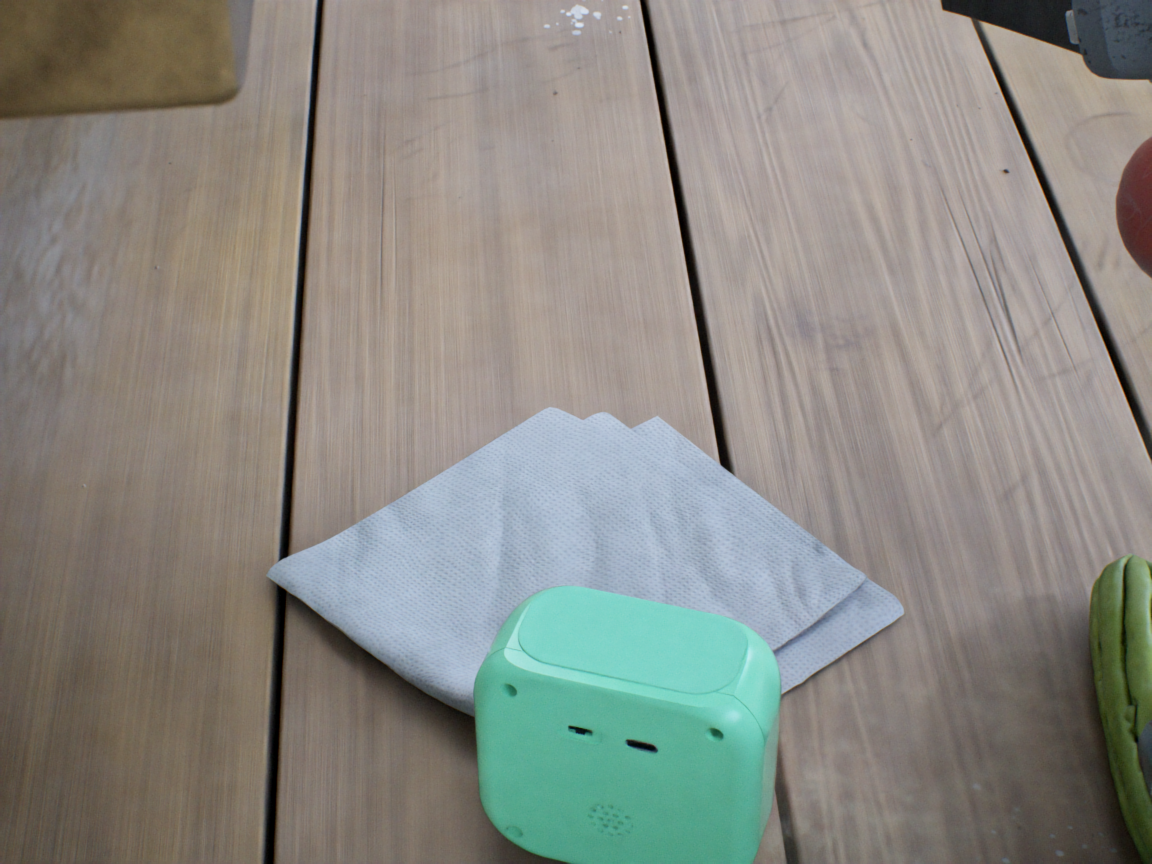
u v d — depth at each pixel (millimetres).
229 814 715
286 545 842
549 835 676
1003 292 929
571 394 882
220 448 860
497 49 1095
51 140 1041
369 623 767
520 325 918
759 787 644
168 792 723
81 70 224
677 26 1109
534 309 926
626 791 654
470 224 976
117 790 724
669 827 658
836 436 858
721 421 869
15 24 221
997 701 747
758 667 641
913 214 975
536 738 652
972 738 734
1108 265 943
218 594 796
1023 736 734
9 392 891
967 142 1021
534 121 1041
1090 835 699
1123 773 685
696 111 1046
